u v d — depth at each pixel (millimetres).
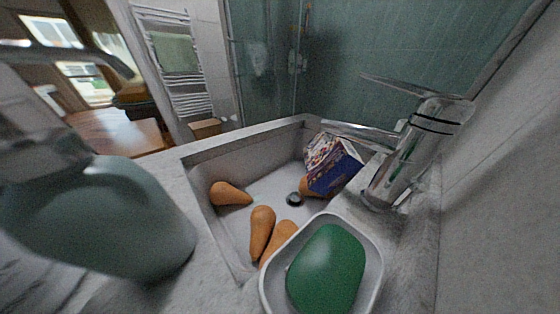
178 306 105
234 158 386
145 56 1254
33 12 2399
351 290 95
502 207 77
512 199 74
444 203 143
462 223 101
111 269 81
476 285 65
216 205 378
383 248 152
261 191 433
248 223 343
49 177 56
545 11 164
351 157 273
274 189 443
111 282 113
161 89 1466
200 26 1418
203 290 116
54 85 2931
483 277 64
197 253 140
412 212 175
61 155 57
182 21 1291
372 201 191
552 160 65
